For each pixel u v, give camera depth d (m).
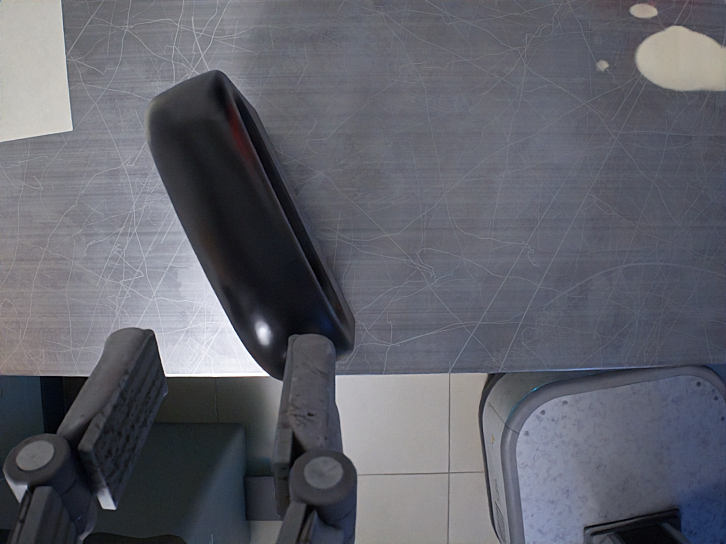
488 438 1.070
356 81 0.282
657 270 0.290
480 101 0.283
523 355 0.292
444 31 0.281
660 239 0.289
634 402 0.945
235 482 1.054
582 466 0.951
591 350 0.292
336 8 0.280
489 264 0.289
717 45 0.282
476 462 1.218
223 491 0.936
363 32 0.281
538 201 0.287
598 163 0.286
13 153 0.282
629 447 0.950
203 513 0.788
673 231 0.289
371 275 0.288
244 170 0.164
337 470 0.121
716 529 0.963
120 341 0.153
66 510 0.120
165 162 0.165
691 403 0.947
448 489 1.222
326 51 0.281
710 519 0.961
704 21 0.282
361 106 0.283
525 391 0.978
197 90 0.169
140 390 0.150
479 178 0.286
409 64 0.282
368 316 0.290
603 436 0.948
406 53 0.282
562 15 0.281
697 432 0.950
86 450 0.124
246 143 0.168
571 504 0.955
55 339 0.289
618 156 0.286
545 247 0.288
